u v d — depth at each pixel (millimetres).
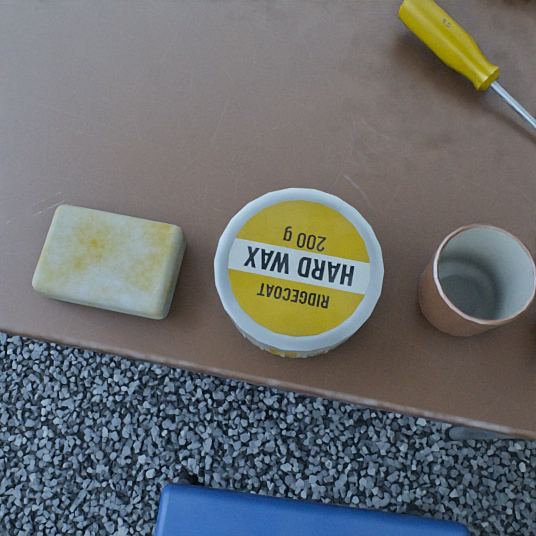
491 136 482
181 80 497
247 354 427
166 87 494
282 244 405
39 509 1047
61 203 462
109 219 426
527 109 489
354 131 483
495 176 471
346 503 1055
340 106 490
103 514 1045
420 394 419
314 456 1079
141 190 466
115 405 1105
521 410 416
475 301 432
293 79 497
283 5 520
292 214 412
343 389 420
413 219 459
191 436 1082
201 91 493
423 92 494
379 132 482
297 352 391
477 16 517
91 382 1117
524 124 485
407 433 1088
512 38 511
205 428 1093
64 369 1120
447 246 392
